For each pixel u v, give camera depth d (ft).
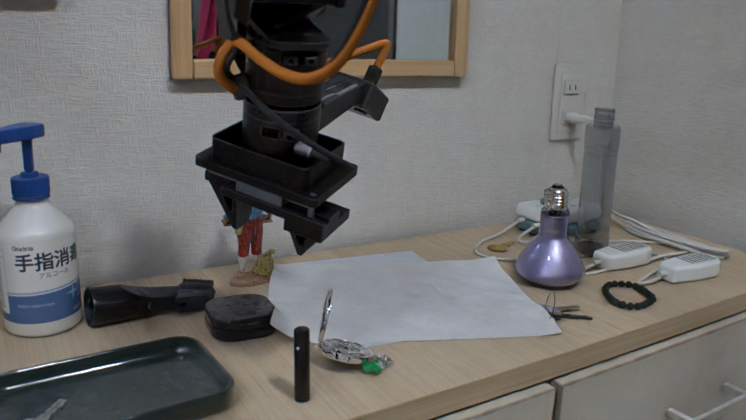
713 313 2.354
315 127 1.579
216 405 1.550
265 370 1.785
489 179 3.267
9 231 1.834
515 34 3.155
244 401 1.627
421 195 3.069
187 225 2.514
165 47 2.327
